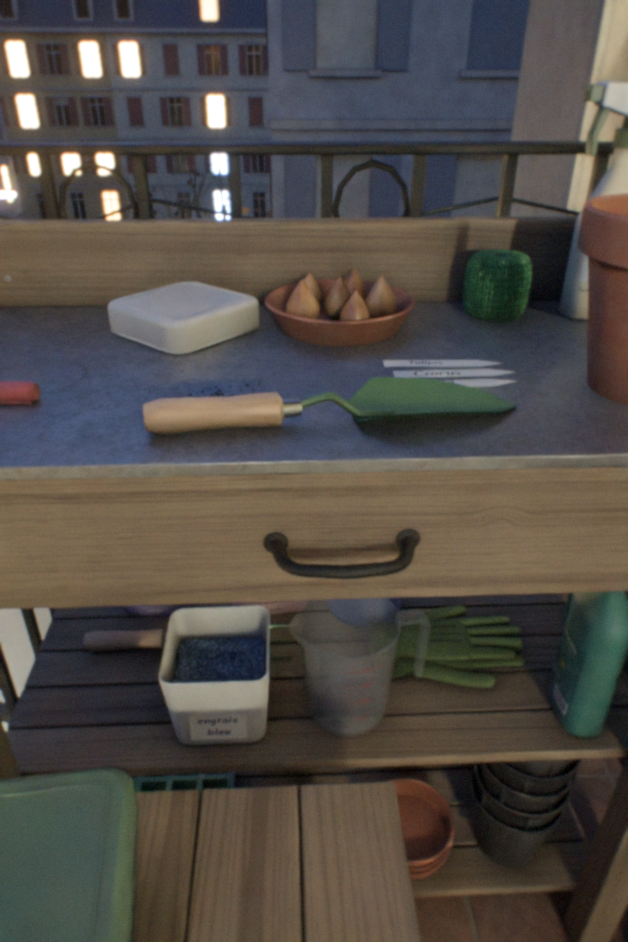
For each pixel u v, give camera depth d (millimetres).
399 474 508
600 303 560
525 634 952
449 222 800
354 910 524
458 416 562
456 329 756
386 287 736
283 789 613
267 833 578
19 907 413
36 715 828
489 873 955
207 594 582
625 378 569
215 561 555
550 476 515
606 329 563
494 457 503
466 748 789
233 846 568
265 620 831
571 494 537
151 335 694
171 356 681
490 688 867
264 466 497
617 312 545
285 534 544
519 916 999
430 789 1007
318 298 771
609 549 568
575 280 767
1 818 463
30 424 548
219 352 692
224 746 791
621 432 537
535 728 814
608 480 520
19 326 762
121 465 492
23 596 565
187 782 1029
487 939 972
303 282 720
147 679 878
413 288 840
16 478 493
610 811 835
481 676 864
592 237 535
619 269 527
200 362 667
